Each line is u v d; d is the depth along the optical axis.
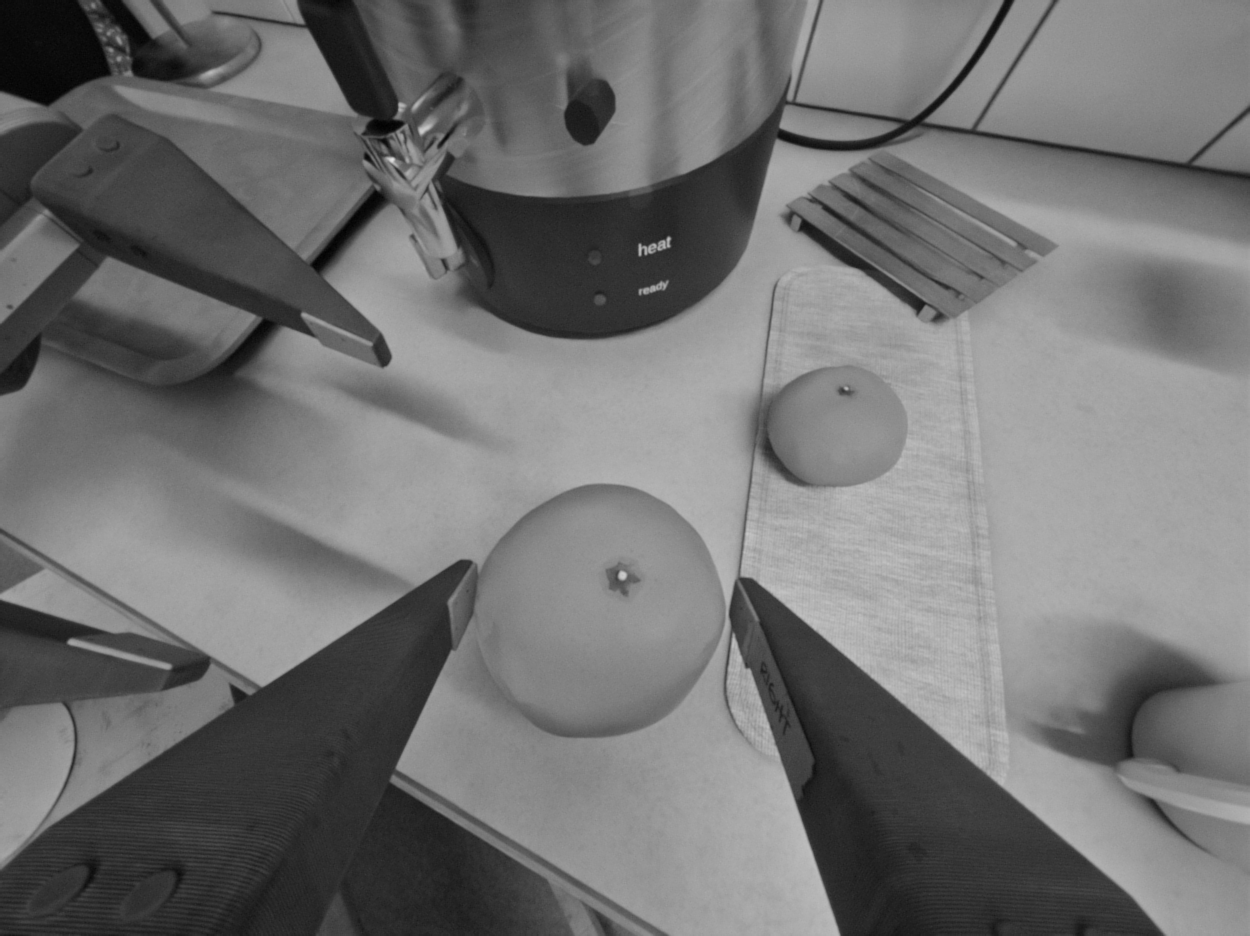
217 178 0.403
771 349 0.285
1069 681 0.204
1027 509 0.237
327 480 0.274
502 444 0.275
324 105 0.448
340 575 0.249
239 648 0.237
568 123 0.166
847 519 0.238
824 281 0.305
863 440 0.204
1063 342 0.276
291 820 0.054
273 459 0.283
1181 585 0.217
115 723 0.401
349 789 0.064
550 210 0.208
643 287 0.255
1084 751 0.193
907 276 0.286
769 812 0.192
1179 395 0.257
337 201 0.346
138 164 0.107
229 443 0.290
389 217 0.370
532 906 0.879
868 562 0.228
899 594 0.221
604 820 0.195
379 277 0.342
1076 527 0.231
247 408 0.301
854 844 0.059
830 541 0.233
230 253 0.109
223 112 0.422
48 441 0.301
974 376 0.271
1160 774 0.152
